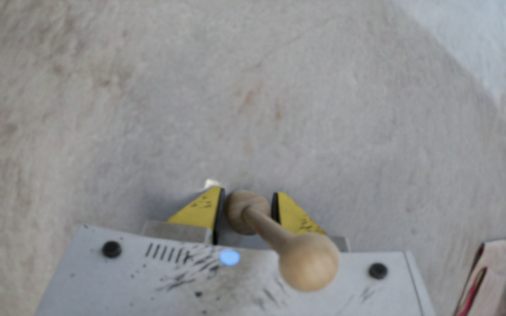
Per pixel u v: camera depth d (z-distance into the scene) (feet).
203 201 0.419
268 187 0.531
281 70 0.553
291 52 0.561
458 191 0.619
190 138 0.513
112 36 0.499
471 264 0.618
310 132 0.553
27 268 0.425
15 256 0.421
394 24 0.621
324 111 0.562
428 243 0.589
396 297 0.229
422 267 0.582
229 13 0.545
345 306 0.224
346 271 0.260
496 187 0.658
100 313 0.189
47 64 0.468
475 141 0.646
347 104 0.573
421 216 0.589
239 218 0.432
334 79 0.573
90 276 0.219
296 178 0.541
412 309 0.215
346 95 0.575
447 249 0.601
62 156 0.465
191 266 0.252
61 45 0.476
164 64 0.514
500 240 0.630
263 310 0.219
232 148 0.525
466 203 0.623
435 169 0.606
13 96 0.447
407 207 0.583
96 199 0.472
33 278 0.426
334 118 0.565
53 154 0.461
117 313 0.194
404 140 0.594
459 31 0.678
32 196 0.444
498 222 0.653
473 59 0.679
